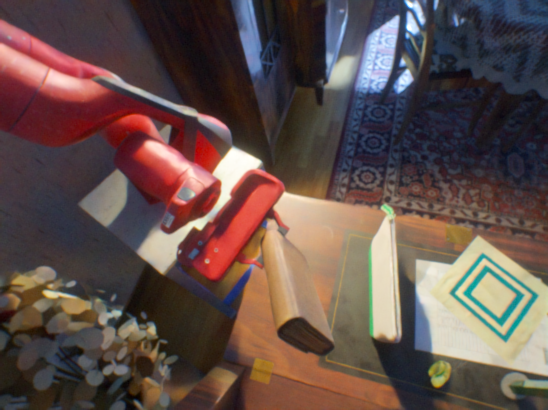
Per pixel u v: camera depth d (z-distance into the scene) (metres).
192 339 1.503
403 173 1.907
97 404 0.602
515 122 2.058
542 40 1.286
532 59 1.347
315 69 1.976
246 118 1.653
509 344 0.717
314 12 1.679
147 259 0.901
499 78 1.509
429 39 1.397
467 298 0.773
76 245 1.227
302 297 0.443
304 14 1.691
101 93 0.486
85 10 1.100
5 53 0.414
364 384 0.696
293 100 2.293
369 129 2.101
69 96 0.456
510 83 1.459
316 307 0.467
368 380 0.699
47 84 0.439
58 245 1.153
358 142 2.050
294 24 1.753
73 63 0.632
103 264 1.376
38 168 1.036
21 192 0.998
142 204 0.997
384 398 0.681
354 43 2.591
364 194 1.849
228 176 1.033
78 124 0.470
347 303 0.785
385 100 2.230
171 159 0.533
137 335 0.694
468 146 1.982
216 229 0.527
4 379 0.460
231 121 1.705
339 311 0.777
